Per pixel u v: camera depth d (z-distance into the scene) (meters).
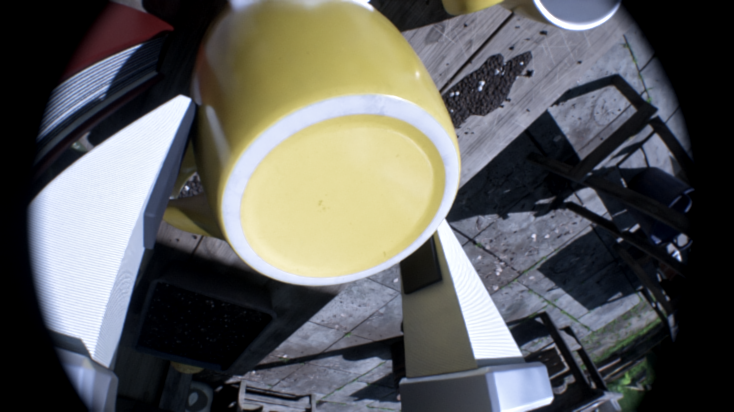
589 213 1.429
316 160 0.059
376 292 1.842
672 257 1.036
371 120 0.055
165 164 0.055
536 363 0.079
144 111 0.259
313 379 2.611
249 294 0.411
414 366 0.086
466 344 0.074
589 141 1.294
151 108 0.258
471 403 0.066
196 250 0.382
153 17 0.204
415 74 0.061
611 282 2.219
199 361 0.496
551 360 2.253
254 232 0.065
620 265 2.076
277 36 0.058
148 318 0.400
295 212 0.066
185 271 0.373
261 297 0.420
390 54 0.060
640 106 0.953
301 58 0.053
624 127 0.962
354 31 0.060
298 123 0.050
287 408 2.632
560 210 1.573
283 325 0.521
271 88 0.051
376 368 2.604
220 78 0.060
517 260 1.818
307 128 0.052
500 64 0.270
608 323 2.817
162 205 0.057
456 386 0.071
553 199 1.509
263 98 0.051
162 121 0.057
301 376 2.541
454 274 0.085
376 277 1.746
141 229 0.051
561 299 2.256
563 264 1.925
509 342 0.082
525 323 2.429
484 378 0.066
